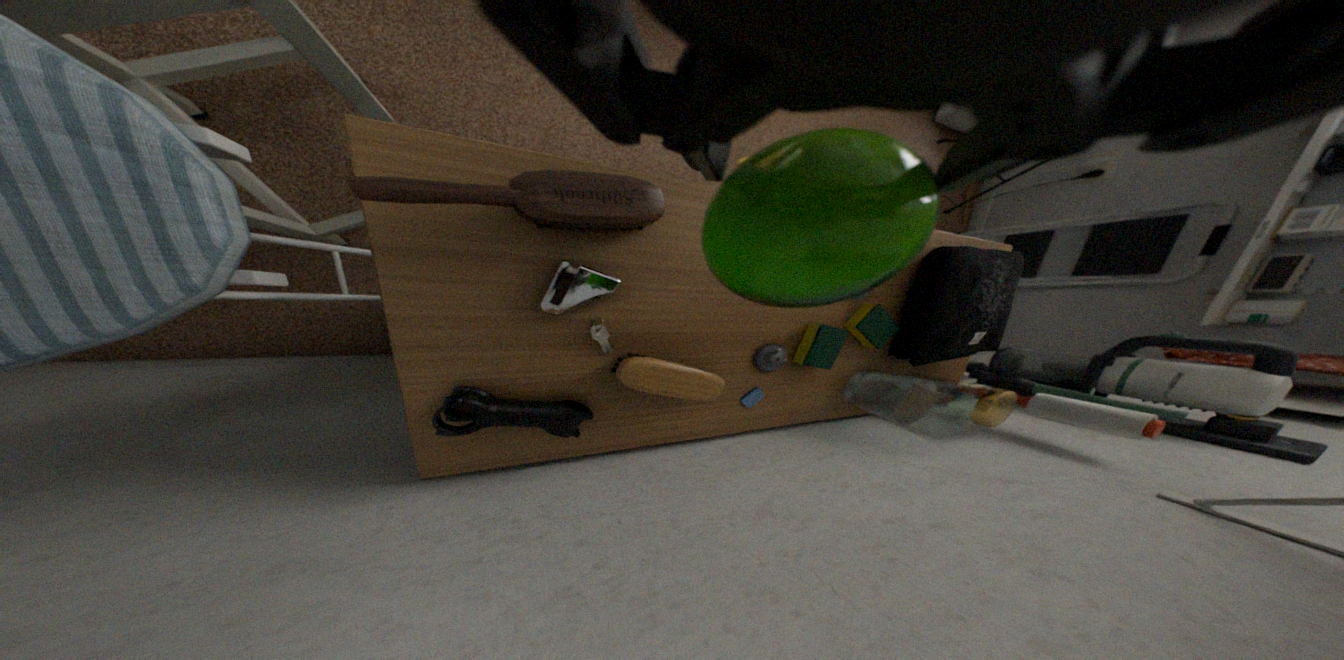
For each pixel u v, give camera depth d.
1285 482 0.366
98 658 0.155
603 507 0.281
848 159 0.090
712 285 0.345
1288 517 0.300
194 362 0.740
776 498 0.302
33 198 0.141
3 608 0.177
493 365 0.288
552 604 0.190
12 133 0.135
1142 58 0.058
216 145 0.169
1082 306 1.358
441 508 0.272
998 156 0.078
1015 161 0.078
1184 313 1.141
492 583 0.202
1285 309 0.922
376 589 0.196
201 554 0.217
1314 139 0.834
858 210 0.090
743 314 0.373
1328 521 0.295
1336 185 0.914
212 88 0.664
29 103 0.134
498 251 0.262
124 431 0.396
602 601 0.193
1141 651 0.174
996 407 0.443
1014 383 0.633
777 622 0.183
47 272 0.149
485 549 0.230
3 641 0.161
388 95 0.761
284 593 0.191
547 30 0.051
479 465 0.312
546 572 0.212
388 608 0.184
